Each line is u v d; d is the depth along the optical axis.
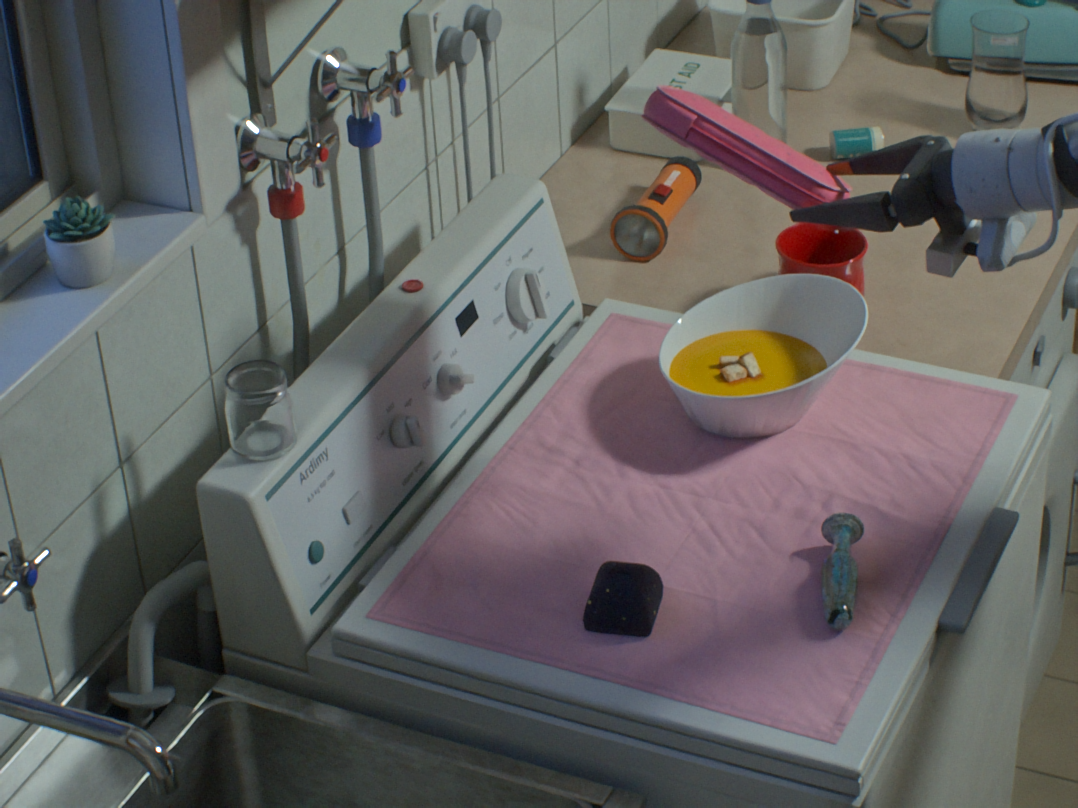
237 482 1.967
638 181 2.704
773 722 1.869
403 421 2.133
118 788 1.935
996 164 1.850
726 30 2.865
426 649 1.971
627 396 2.274
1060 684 3.262
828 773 1.833
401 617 2.007
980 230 1.962
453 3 2.363
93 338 1.935
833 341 2.223
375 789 2.003
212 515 1.982
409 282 2.224
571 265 2.551
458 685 1.967
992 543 2.051
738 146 1.993
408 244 2.445
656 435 2.216
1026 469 2.197
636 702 1.900
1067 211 2.599
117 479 2.015
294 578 2.007
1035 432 2.211
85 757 1.969
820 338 2.243
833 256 2.440
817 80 2.868
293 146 2.073
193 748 2.010
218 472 1.981
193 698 2.029
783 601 1.997
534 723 1.945
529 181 2.384
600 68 2.824
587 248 2.580
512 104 2.611
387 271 2.414
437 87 2.429
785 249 2.413
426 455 2.189
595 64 2.807
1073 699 3.233
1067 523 2.990
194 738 2.009
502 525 2.110
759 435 2.199
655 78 2.797
